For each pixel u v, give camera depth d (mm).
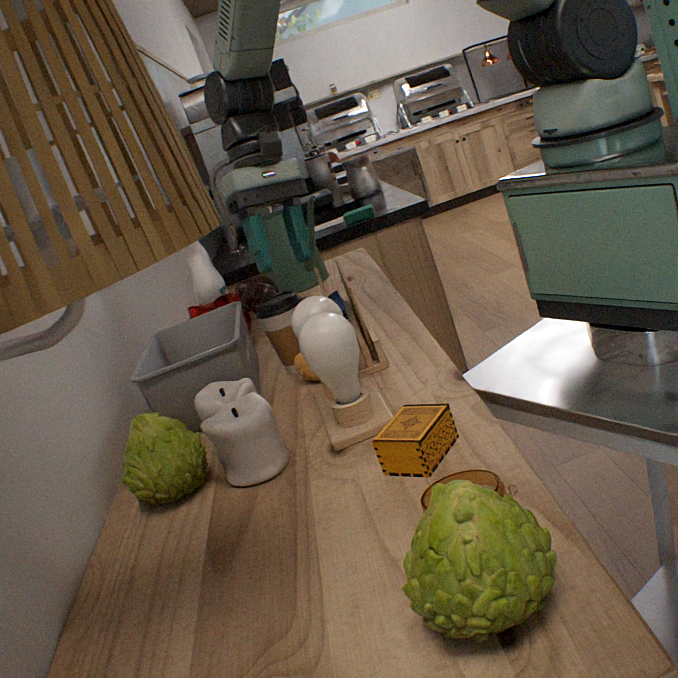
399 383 778
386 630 416
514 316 3226
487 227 5083
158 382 815
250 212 822
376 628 421
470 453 584
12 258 303
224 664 433
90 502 691
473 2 6203
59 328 411
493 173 6085
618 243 678
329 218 2214
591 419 686
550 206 735
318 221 2214
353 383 680
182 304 1492
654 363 722
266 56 778
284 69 2113
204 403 730
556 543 435
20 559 516
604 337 764
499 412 823
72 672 469
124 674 452
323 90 6351
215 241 2283
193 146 2424
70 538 616
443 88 5870
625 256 678
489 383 841
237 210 829
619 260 688
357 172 2173
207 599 512
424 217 6210
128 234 328
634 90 667
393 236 1786
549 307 822
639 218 641
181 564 572
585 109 675
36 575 530
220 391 745
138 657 466
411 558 390
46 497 601
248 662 428
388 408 702
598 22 650
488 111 5902
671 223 612
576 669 332
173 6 4107
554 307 815
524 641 366
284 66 2110
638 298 688
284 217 870
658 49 716
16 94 295
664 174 593
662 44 709
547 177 720
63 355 762
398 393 753
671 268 635
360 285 1246
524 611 359
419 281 1829
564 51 654
